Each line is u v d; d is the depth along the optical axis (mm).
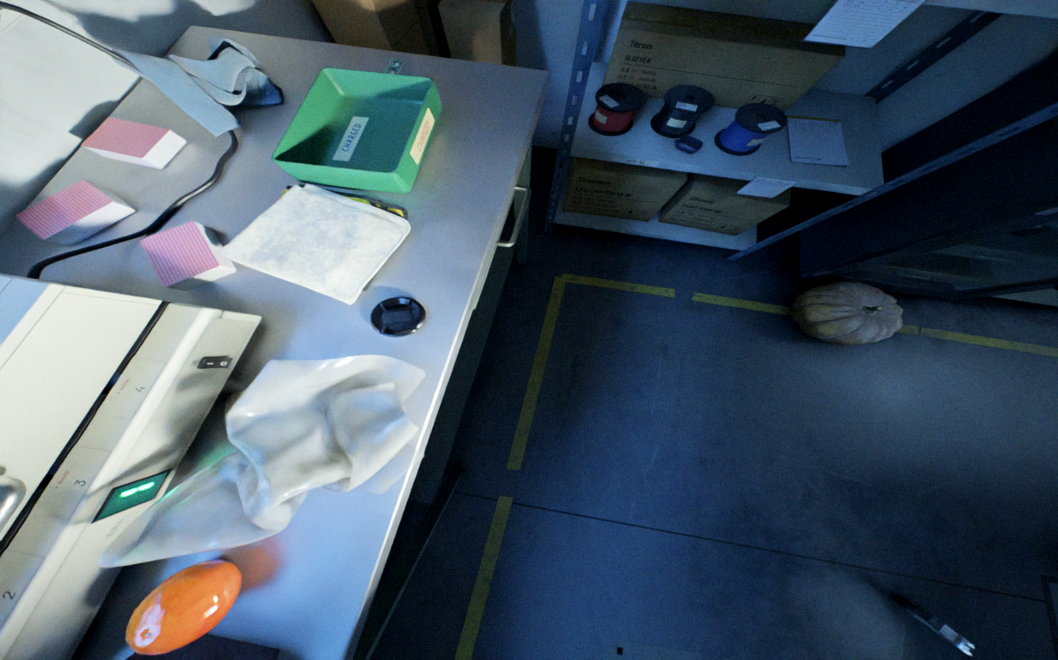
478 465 944
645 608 842
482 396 1006
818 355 1058
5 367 168
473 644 814
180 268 287
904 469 953
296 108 371
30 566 182
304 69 391
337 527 241
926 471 952
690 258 1165
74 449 201
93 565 206
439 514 677
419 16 643
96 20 344
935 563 880
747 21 619
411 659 804
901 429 988
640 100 650
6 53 298
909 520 912
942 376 1041
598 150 701
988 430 990
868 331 915
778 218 1223
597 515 907
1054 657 819
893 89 721
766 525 904
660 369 1038
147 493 226
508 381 1021
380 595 444
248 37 407
